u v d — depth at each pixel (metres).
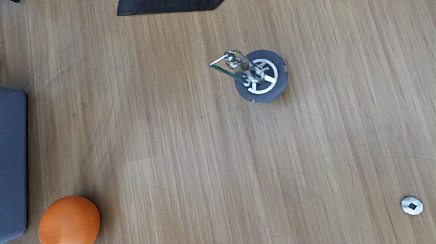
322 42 0.174
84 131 0.266
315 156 0.171
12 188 0.281
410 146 0.150
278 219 0.178
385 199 0.153
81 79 0.274
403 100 0.153
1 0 0.352
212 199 0.200
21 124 0.298
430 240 0.144
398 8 0.157
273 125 0.184
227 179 0.196
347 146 0.164
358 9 0.166
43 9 0.311
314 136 0.172
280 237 0.177
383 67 0.158
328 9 0.174
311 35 0.178
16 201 0.283
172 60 0.226
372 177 0.157
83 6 0.281
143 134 0.233
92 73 0.267
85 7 0.279
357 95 0.163
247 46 0.197
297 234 0.173
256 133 0.189
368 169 0.158
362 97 0.162
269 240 0.180
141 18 0.244
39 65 0.307
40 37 0.310
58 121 0.285
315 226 0.168
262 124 0.188
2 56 0.342
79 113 0.272
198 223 0.204
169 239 0.214
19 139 0.294
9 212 0.276
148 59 0.237
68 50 0.286
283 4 0.187
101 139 0.255
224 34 0.206
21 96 0.302
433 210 0.144
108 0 0.265
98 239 0.248
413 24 0.154
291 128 0.179
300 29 0.181
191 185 0.209
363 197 0.158
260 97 0.160
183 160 0.214
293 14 0.184
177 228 0.212
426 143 0.147
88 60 0.271
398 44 0.156
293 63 0.182
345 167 0.163
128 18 0.251
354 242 0.159
